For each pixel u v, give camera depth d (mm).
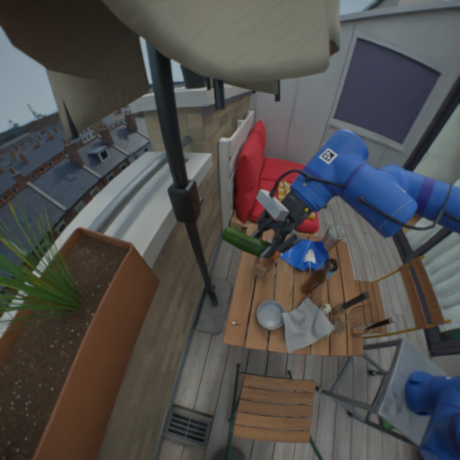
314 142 1850
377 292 866
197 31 60
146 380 475
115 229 428
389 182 230
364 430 606
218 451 588
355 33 791
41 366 110
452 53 553
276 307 581
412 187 253
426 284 560
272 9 63
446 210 199
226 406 789
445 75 705
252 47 84
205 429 676
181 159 313
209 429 657
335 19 65
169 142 273
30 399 83
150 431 469
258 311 558
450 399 217
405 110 1157
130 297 231
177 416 713
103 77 91
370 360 792
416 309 568
